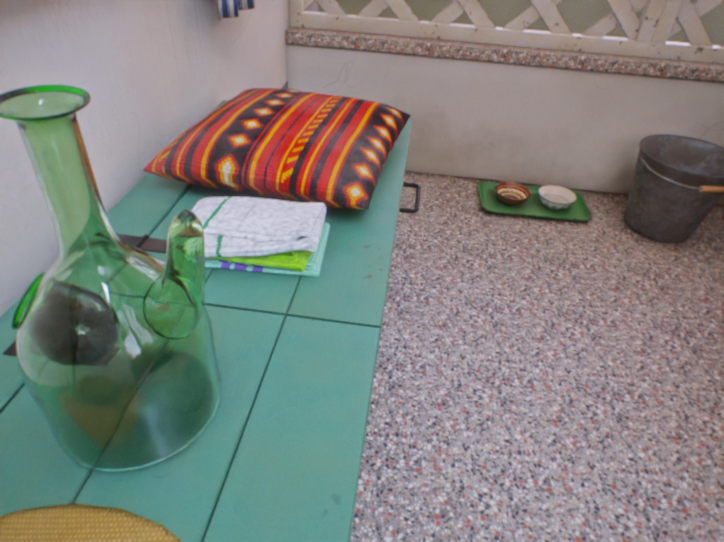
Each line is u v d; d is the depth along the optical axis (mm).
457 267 1448
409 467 948
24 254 628
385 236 749
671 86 1597
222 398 507
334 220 777
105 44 735
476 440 1002
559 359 1185
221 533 404
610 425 1045
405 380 1112
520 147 1784
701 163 1622
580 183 1835
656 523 887
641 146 1596
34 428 470
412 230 1588
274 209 714
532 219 1677
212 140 778
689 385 1141
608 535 867
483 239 1568
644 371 1168
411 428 1016
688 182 1441
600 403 1089
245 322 593
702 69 1543
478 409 1061
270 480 441
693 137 1683
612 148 1742
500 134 1765
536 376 1140
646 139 1608
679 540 866
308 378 532
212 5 1077
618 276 1452
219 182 771
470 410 1058
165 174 781
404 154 975
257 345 565
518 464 965
